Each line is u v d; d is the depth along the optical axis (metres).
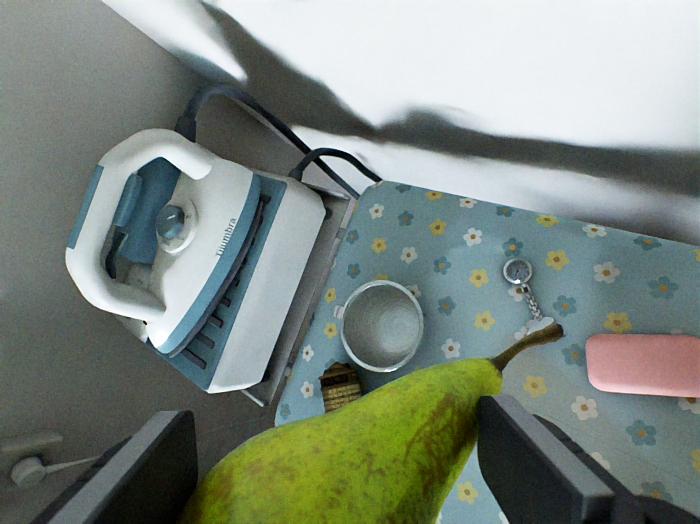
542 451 0.066
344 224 1.132
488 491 0.364
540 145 0.439
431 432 0.085
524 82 0.339
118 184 0.340
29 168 0.488
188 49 0.544
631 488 0.314
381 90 0.451
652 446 0.312
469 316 0.404
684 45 0.244
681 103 0.294
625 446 0.321
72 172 0.527
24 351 0.548
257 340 0.474
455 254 0.424
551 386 0.355
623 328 0.337
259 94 0.615
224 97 0.681
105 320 0.631
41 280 0.538
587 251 0.362
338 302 0.488
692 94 0.281
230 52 0.502
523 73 0.328
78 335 0.603
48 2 0.453
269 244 0.450
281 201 0.449
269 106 0.654
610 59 0.278
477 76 0.356
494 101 0.386
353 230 0.498
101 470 0.064
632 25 0.244
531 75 0.327
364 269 0.478
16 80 0.452
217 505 0.071
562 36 0.273
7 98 0.450
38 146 0.488
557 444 0.068
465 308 0.407
